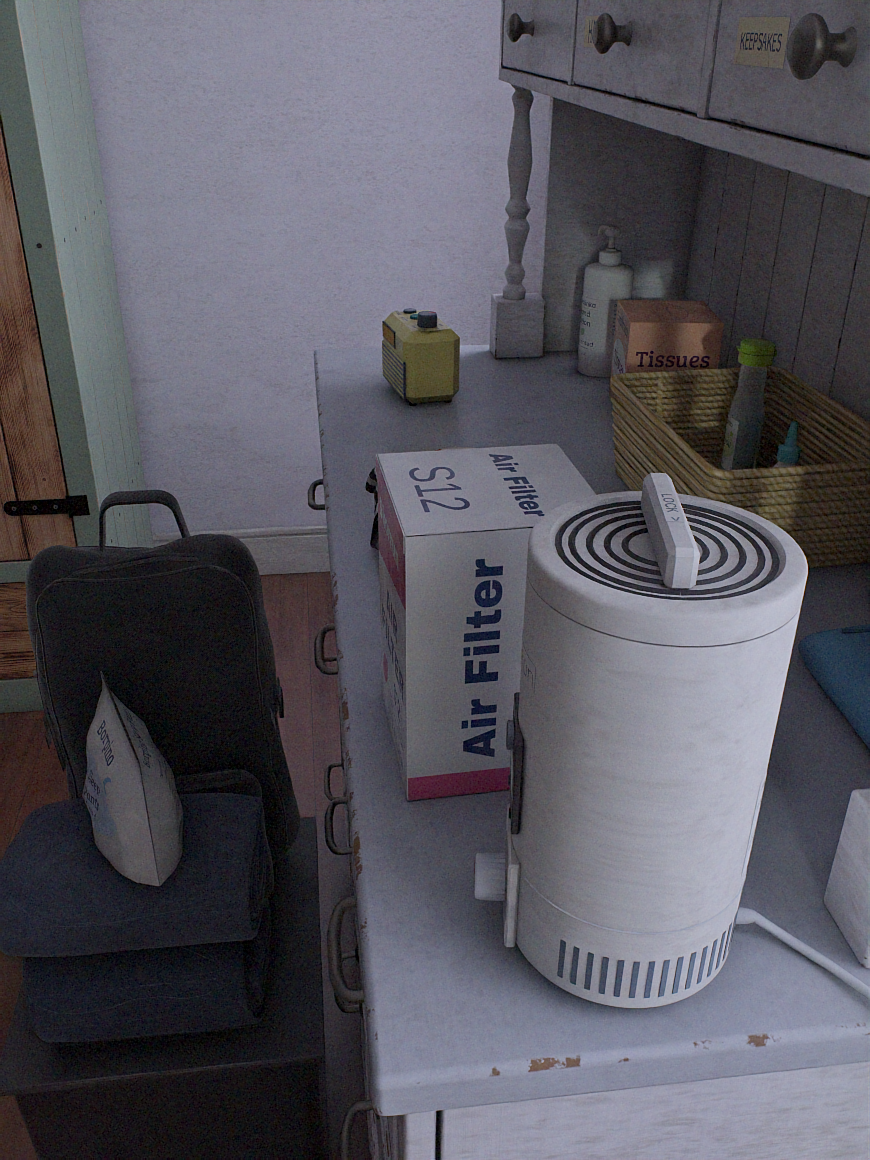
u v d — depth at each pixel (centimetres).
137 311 247.6
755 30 62.3
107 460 218.4
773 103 60.5
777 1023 52.6
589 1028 52.2
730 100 66.4
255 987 112.7
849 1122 58.2
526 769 50.0
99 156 230.4
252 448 268.0
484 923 58.2
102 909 102.3
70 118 200.5
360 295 252.6
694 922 49.8
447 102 234.1
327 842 120.5
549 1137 55.3
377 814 66.0
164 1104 115.2
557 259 150.6
